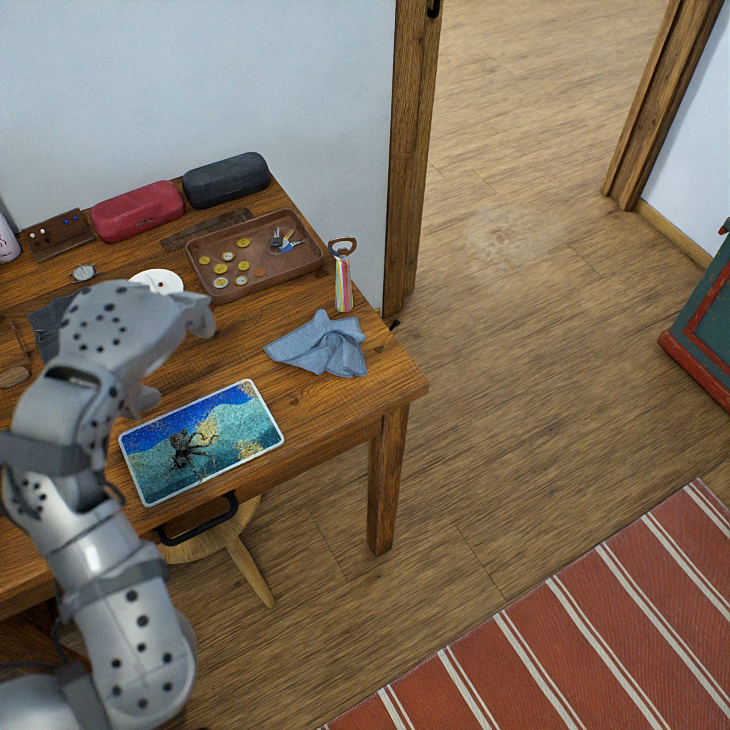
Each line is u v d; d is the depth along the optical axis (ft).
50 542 1.359
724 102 6.105
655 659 4.730
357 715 4.505
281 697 4.602
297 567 5.162
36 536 1.369
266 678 4.676
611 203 7.744
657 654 4.751
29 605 2.952
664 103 6.505
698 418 5.981
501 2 10.753
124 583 1.362
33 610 4.428
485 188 7.886
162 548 3.753
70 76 3.411
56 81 3.392
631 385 6.198
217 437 3.017
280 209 3.832
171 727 4.478
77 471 1.381
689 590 5.029
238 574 5.125
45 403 1.354
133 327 1.546
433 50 4.684
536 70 9.487
